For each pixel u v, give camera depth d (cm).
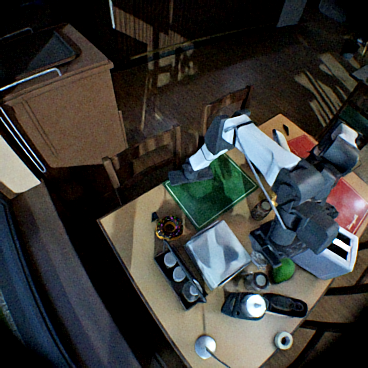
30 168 97.4
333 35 448.1
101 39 265.3
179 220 76.7
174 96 243.9
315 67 323.2
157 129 211.0
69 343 64.7
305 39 397.0
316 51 365.8
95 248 141.3
